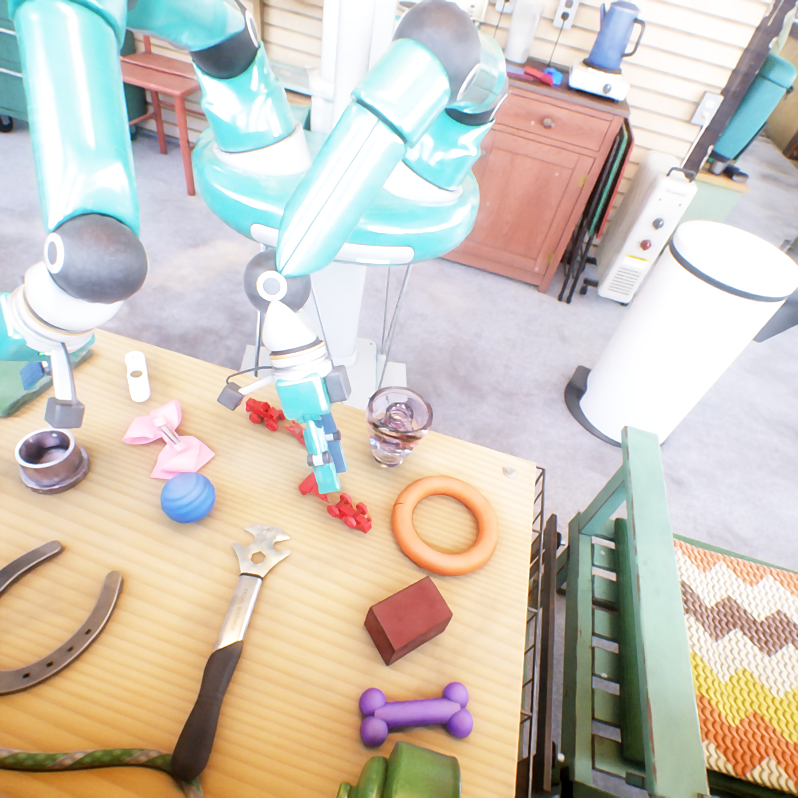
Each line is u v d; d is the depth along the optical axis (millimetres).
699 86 2079
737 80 2031
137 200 430
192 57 753
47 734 449
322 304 1318
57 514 585
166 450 656
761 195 4037
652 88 2115
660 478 807
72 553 558
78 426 463
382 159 493
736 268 1309
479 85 583
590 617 878
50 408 451
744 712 753
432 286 2265
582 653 837
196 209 2353
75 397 449
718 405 2043
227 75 768
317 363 561
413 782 392
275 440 712
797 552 1594
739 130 2219
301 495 659
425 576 613
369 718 482
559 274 2550
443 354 1951
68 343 467
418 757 414
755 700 767
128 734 459
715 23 1937
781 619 861
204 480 591
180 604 542
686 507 1640
